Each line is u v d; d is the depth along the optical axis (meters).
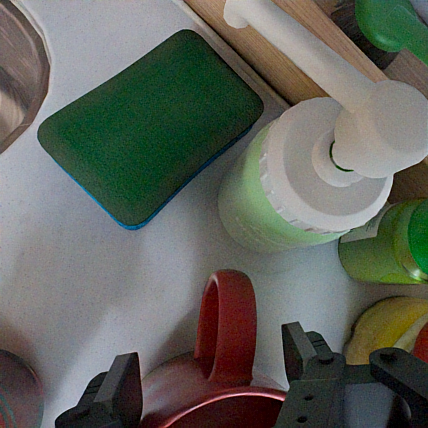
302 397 0.107
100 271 0.218
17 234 0.207
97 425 0.108
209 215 0.249
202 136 0.229
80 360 0.204
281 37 0.122
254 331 0.166
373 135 0.124
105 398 0.123
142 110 0.219
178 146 0.223
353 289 0.274
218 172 0.258
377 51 0.264
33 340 0.199
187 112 0.229
